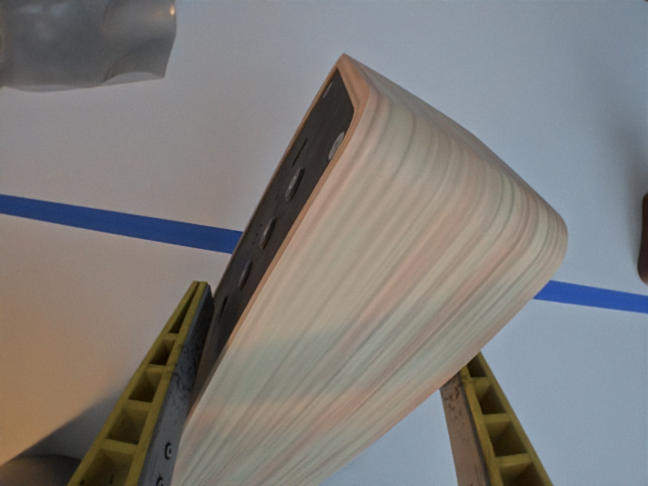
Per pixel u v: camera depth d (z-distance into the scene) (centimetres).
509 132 29.7
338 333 6.9
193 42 28.4
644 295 29.6
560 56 31.1
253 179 27.7
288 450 9.3
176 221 27.0
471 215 5.8
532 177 29.5
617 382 28.6
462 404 7.5
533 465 6.0
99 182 26.8
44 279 25.7
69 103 27.1
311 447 9.3
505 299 6.8
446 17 30.3
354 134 5.0
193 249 26.9
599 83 31.2
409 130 5.3
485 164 6.0
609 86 31.3
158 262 26.6
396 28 29.8
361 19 29.6
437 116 8.2
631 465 28.1
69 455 24.5
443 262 6.2
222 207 27.4
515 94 30.1
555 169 29.8
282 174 11.0
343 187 5.4
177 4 28.6
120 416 6.4
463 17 30.5
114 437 6.2
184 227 27.0
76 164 26.7
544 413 27.9
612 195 30.1
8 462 23.9
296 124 28.3
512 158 29.5
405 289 6.5
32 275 25.6
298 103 28.5
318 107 10.2
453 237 5.9
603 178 30.2
